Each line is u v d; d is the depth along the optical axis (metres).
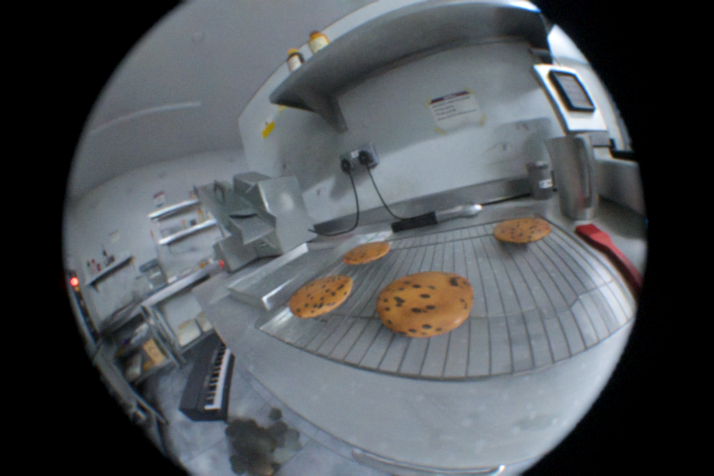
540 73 0.129
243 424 0.488
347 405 0.084
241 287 0.393
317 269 0.342
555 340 0.052
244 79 1.175
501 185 0.426
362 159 0.599
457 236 0.304
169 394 0.534
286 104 0.537
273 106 0.788
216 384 0.782
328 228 0.845
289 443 0.419
